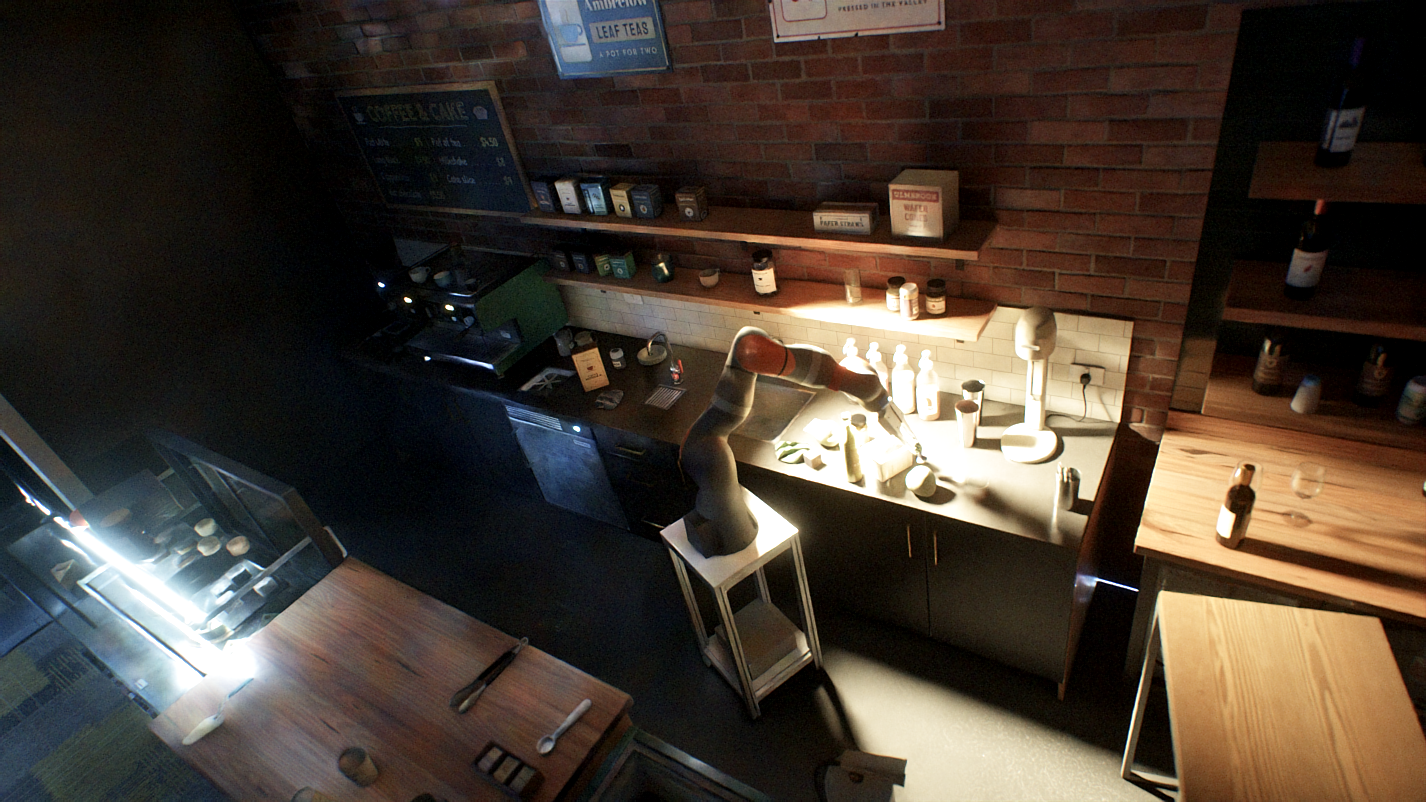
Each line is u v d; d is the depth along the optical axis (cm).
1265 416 222.7
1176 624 203.0
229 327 450.5
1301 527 228.3
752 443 313.4
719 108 296.4
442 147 395.3
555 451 387.9
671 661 341.8
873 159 274.6
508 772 206.6
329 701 242.9
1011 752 281.3
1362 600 205.8
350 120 424.0
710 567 269.5
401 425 473.4
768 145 294.5
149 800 333.5
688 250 349.9
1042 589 261.4
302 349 488.9
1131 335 261.0
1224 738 177.4
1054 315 271.6
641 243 363.4
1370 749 169.7
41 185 368.9
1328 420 215.4
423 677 243.7
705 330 373.6
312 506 490.1
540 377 394.0
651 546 403.4
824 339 336.0
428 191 424.3
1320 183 183.5
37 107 362.6
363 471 512.0
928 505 266.7
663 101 308.7
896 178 258.0
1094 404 283.9
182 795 332.5
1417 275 206.4
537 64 332.3
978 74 239.1
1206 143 217.7
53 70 365.0
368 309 521.6
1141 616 254.9
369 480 502.0
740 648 284.3
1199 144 218.7
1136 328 260.0
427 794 205.2
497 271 396.3
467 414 416.1
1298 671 186.8
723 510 265.0
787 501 309.0
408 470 503.0
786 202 305.7
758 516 285.9
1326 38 189.8
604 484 381.0
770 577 349.7
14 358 372.2
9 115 355.1
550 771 209.1
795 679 322.7
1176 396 265.5
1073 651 296.0
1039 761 276.8
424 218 447.8
